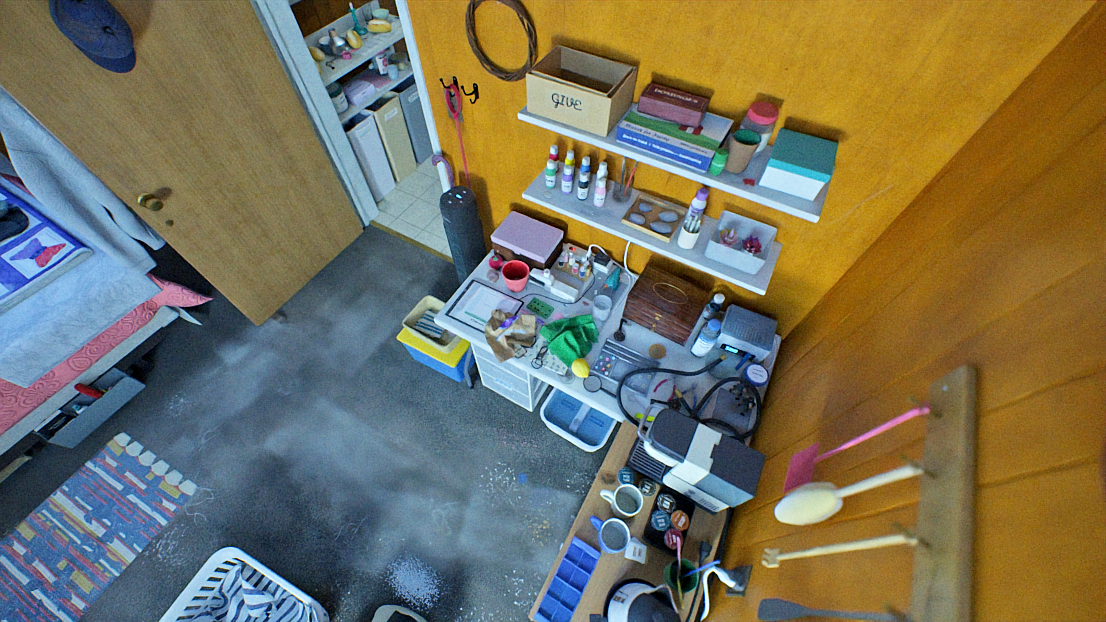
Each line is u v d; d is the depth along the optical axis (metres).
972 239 0.760
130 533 1.929
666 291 1.579
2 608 1.775
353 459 2.117
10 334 1.814
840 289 1.313
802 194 1.050
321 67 2.416
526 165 1.702
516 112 1.533
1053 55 0.782
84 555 1.881
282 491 2.034
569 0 1.161
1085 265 0.511
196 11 1.661
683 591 1.071
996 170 0.788
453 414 2.246
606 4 1.122
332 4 2.539
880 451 0.732
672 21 1.074
